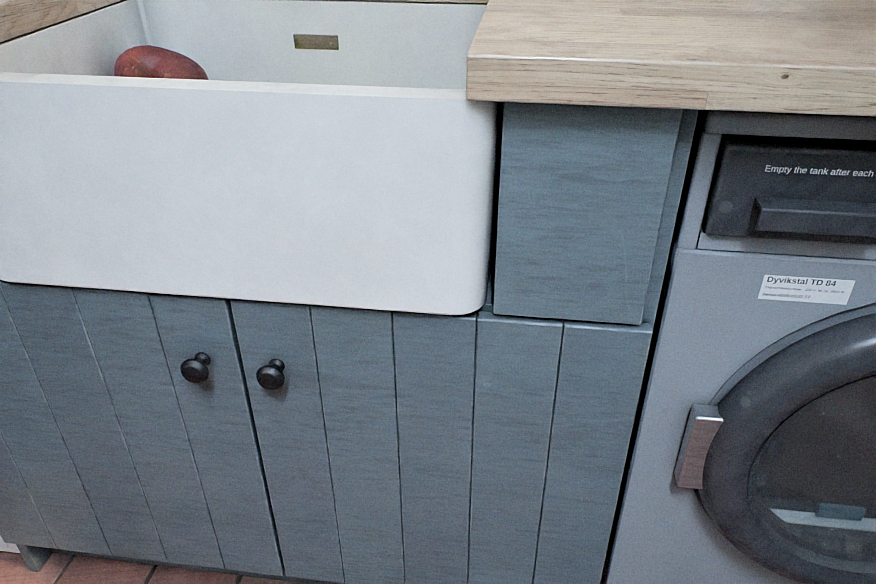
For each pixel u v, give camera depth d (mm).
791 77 547
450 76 1030
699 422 795
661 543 961
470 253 694
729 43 602
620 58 559
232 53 1056
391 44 1017
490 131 631
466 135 621
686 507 916
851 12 718
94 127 665
